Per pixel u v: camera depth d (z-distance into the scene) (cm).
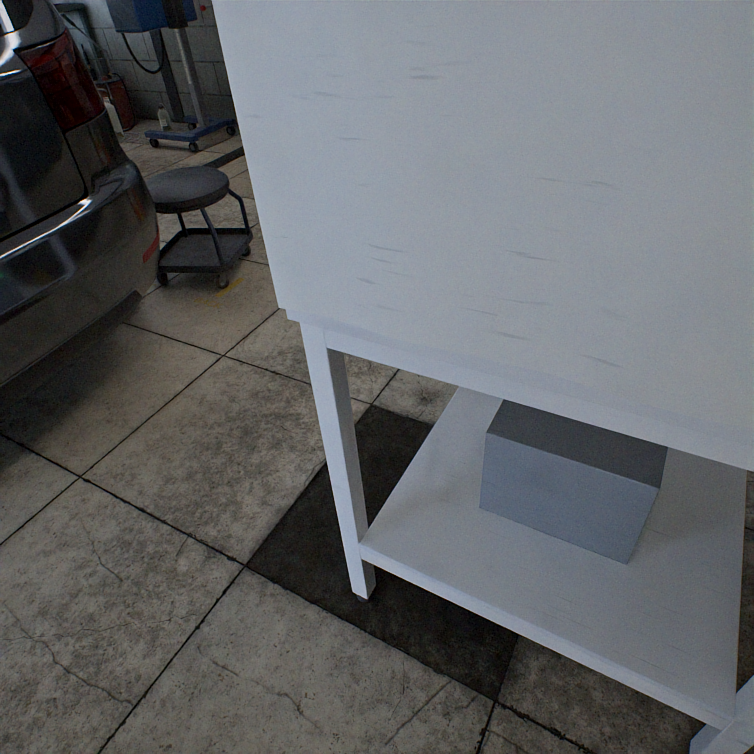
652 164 37.0
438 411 156.8
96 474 148.3
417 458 113.4
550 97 37.9
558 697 97.2
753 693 69.7
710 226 37.3
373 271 55.0
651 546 93.7
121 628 113.7
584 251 43.4
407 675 102.1
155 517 135.9
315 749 94.0
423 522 101.1
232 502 137.1
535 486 90.9
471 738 93.4
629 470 80.9
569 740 92.4
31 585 123.3
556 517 93.0
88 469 150.0
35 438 161.5
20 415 170.3
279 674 104.1
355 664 104.4
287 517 132.7
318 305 63.1
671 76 33.6
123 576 123.2
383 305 57.0
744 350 41.2
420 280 52.7
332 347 68.6
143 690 103.8
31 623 116.1
